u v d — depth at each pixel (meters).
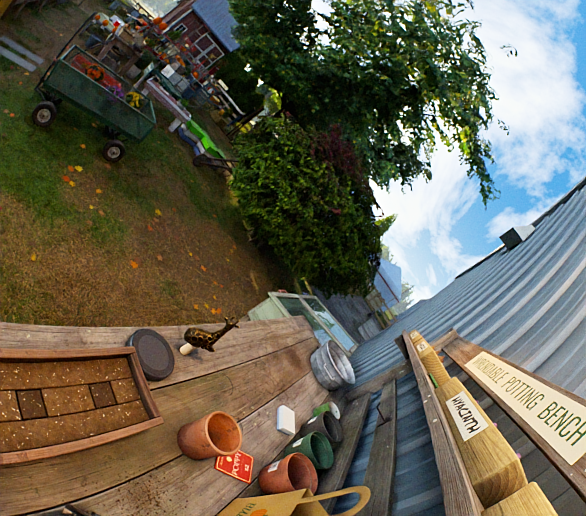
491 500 0.105
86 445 0.183
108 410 0.261
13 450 0.091
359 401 1.152
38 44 1.217
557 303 0.666
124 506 0.194
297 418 0.787
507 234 2.657
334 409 0.925
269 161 2.731
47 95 1.213
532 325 0.724
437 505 0.290
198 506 0.296
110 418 0.255
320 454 0.625
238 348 0.799
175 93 4.996
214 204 3.954
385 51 3.770
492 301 1.503
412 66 3.794
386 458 0.489
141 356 0.432
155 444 0.342
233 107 15.449
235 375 0.695
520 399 0.339
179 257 2.295
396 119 4.792
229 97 14.794
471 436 0.191
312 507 0.316
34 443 0.125
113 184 1.921
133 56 2.376
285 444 0.638
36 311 0.784
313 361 1.181
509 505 0.070
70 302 1.026
